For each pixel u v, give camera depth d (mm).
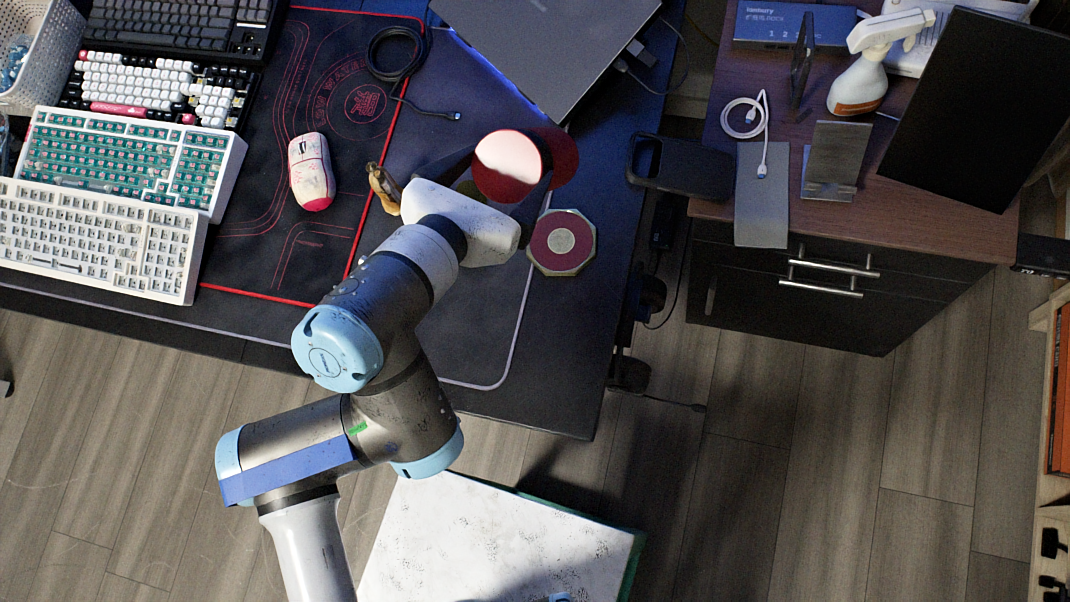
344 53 1210
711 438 1667
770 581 1564
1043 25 1190
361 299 521
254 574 1748
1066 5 1185
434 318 1057
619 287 1028
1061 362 1410
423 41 1196
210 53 1230
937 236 1016
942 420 1598
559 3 1089
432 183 656
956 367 1624
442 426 573
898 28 911
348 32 1221
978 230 1009
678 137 1889
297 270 1110
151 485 1855
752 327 1593
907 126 962
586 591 925
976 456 1566
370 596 966
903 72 1076
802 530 1582
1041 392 1580
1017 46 837
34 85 1222
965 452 1572
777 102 1112
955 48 870
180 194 1154
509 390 1012
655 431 1692
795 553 1572
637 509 1650
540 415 996
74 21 1282
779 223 1053
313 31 1234
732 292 1404
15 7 1307
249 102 1209
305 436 562
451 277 598
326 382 526
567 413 991
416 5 1223
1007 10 1060
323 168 1118
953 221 1019
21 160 1220
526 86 1099
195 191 1142
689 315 1618
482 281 1061
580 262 1039
